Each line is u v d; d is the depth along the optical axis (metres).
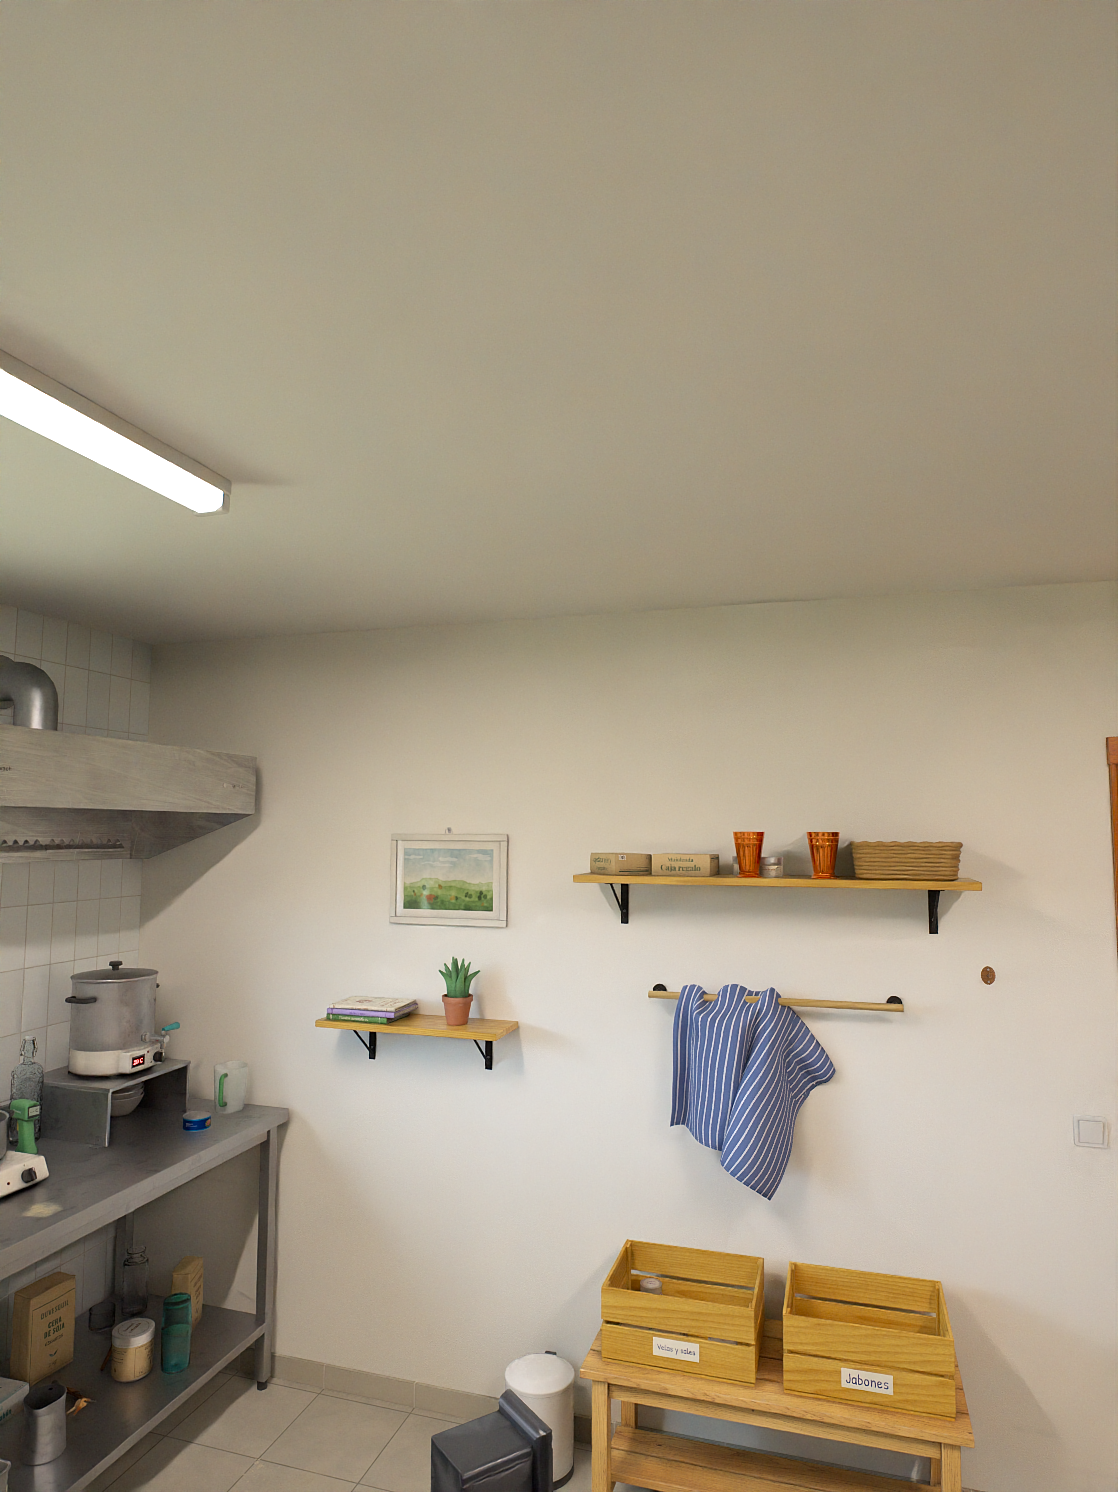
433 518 2.048
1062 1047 2.452
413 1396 2.887
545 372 1.391
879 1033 2.590
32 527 2.113
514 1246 2.846
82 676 3.133
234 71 0.835
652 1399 2.310
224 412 1.528
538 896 2.923
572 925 2.882
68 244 1.085
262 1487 2.522
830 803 2.685
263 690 3.295
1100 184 0.975
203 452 1.691
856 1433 2.165
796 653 2.751
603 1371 2.335
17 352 1.333
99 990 2.824
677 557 2.332
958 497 1.901
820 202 1.009
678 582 2.567
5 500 1.938
